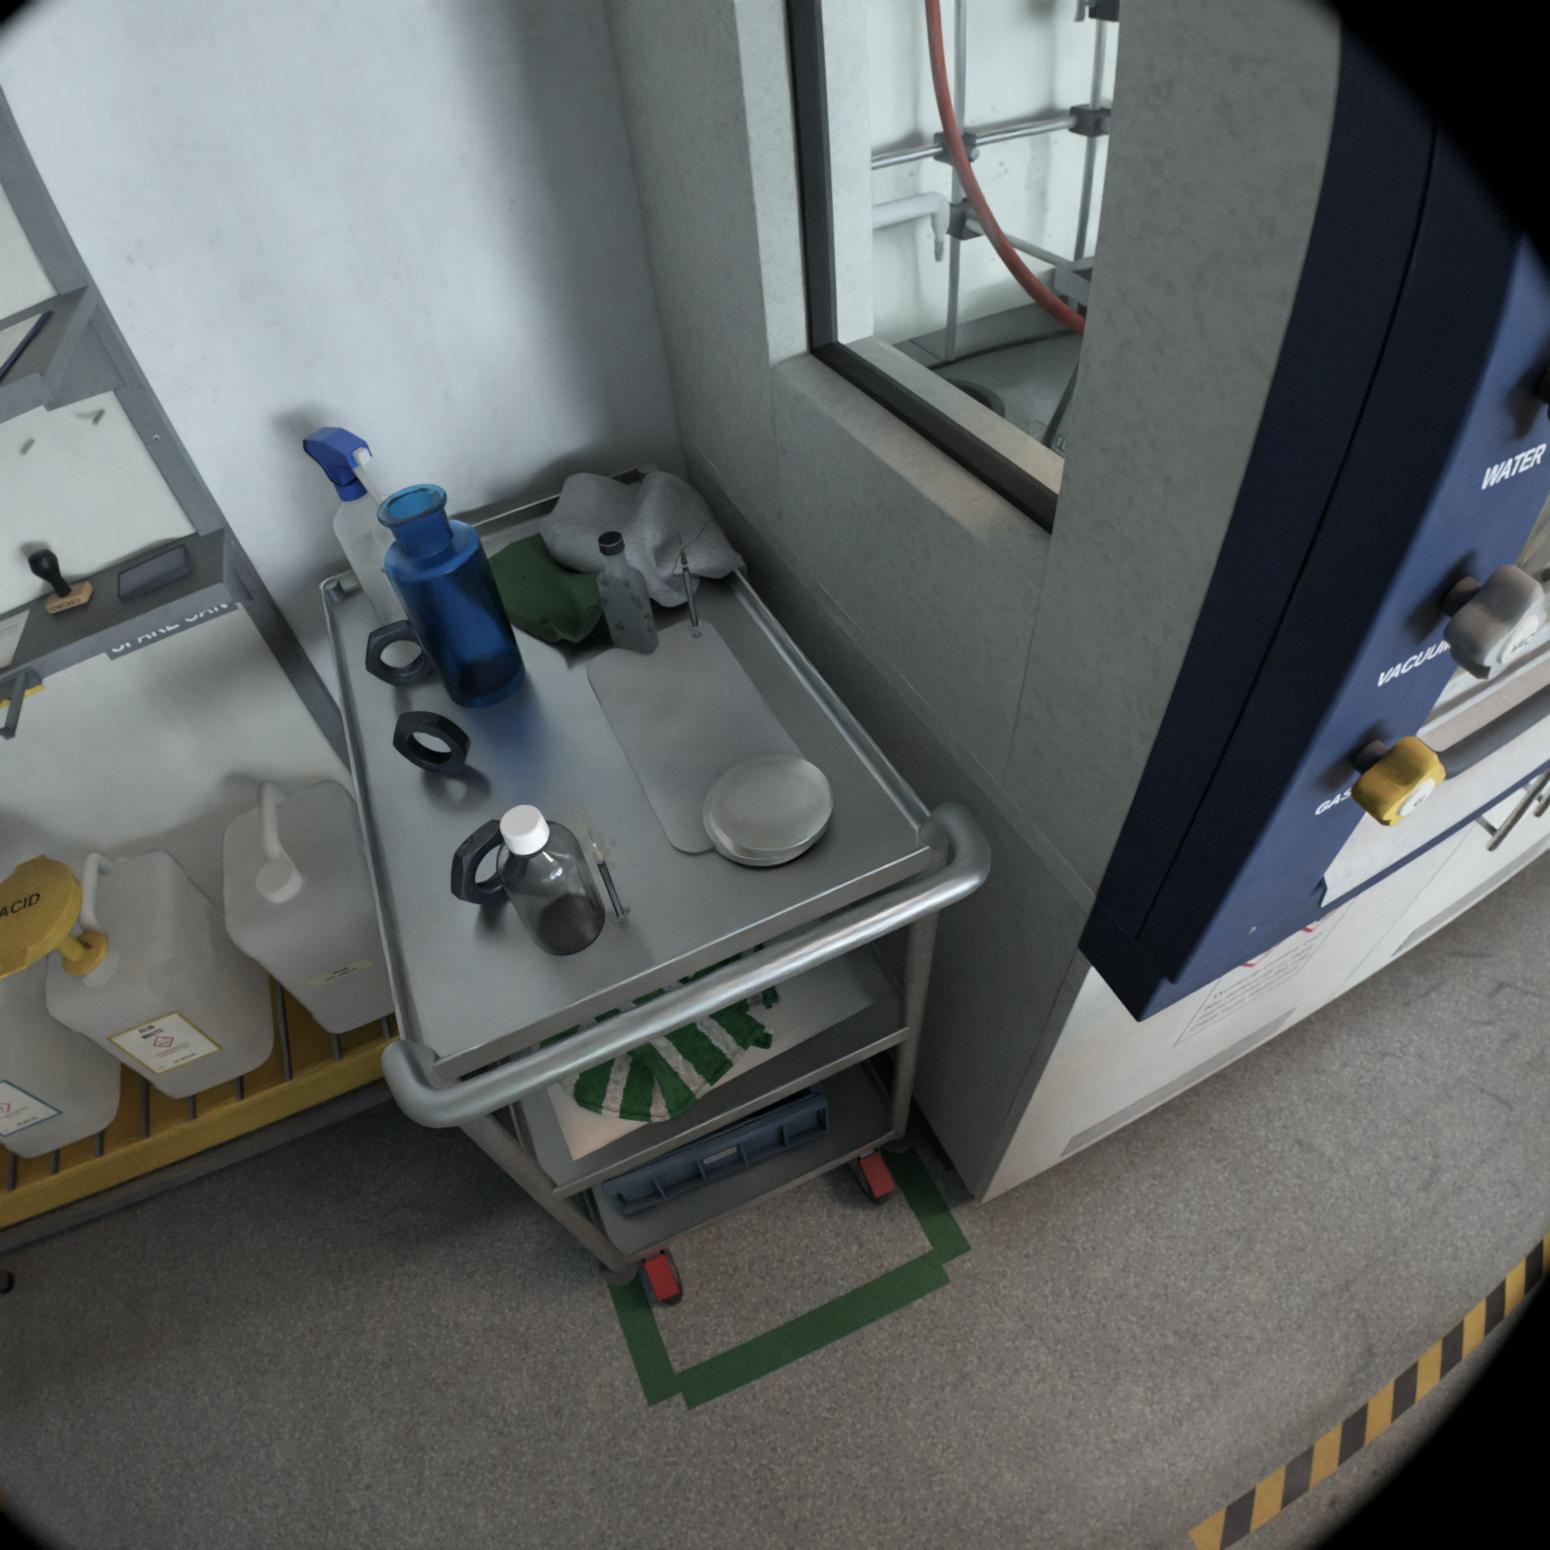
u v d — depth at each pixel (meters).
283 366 0.891
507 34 0.759
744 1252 1.257
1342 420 0.294
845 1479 1.047
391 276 0.873
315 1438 1.158
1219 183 0.298
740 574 0.902
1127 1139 1.268
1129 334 0.376
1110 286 0.374
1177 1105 1.286
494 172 0.841
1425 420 0.263
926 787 0.801
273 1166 1.445
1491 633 0.297
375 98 0.757
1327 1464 0.932
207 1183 1.439
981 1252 1.204
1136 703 0.476
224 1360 1.243
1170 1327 1.094
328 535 1.038
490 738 0.832
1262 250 0.295
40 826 1.126
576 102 0.823
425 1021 0.645
